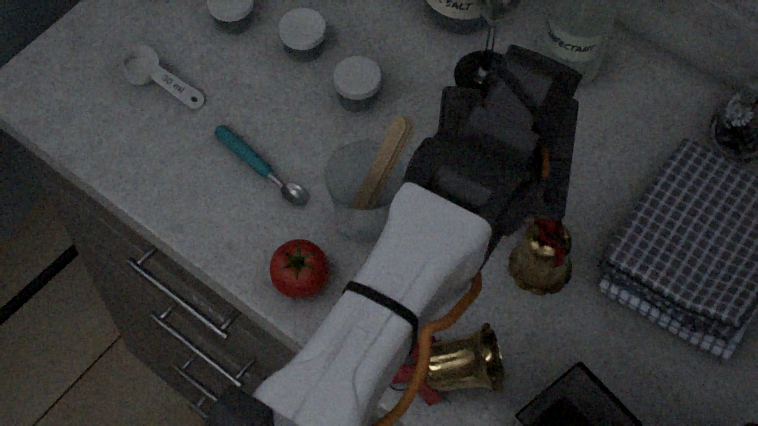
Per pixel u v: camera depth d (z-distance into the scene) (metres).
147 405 1.928
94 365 1.967
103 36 1.204
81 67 1.183
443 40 1.198
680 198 1.014
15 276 2.060
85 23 1.214
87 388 1.945
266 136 1.135
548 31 1.117
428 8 1.203
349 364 0.604
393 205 0.672
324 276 1.014
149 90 1.166
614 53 1.186
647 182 1.102
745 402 0.983
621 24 1.204
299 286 1.004
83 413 1.921
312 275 1.005
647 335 1.017
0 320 1.866
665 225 1.005
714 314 0.953
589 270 1.052
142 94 1.164
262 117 1.147
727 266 0.981
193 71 1.179
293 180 1.107
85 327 2.005
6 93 1.166
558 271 1.019
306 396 0.592
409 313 0.625
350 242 1.070
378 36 1.201
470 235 0.658
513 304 1.035
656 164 1.113
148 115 1.150
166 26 1.211
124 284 1.483
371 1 1.227
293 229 1.078
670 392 0.989
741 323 0.945
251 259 1.062
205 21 1.214
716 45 1.131
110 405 1.928
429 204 0.669
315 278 1.006
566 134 0.866
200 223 1.083
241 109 1.153
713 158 1.038
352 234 1.075
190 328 1.407
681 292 0.976
